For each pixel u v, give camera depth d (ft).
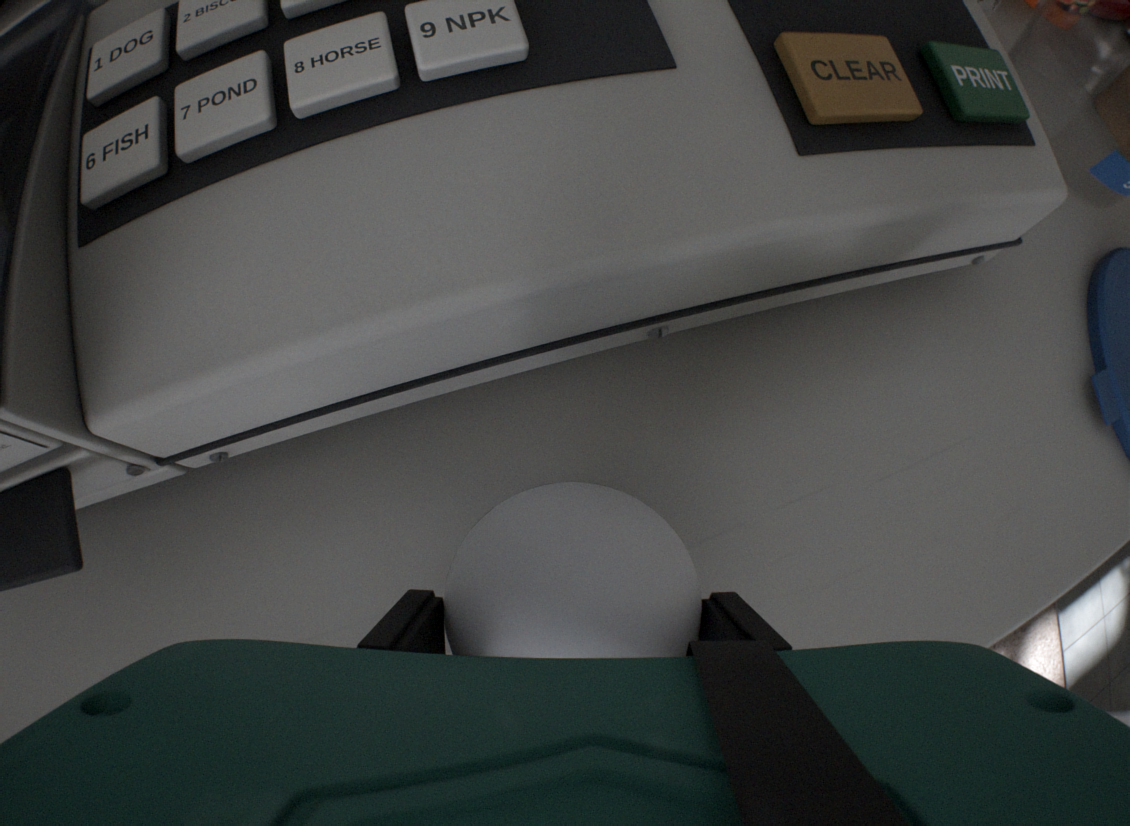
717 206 0.396
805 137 0.402
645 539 0.371
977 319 0.641
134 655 0.512
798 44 0.381
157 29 0.328
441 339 0.415
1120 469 0.614
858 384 0.612
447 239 0.377
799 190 0.403
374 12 0.370
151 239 0.354
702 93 0.397
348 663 0.180
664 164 0.393
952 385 0.620
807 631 0.556
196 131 0.334
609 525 0.368
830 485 0.588
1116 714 0.582
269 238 0.364
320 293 0.368
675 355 0.607
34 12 0.327
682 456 0.587
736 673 0.166
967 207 0.428
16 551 0.358
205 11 0.333
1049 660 3.414
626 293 0.433
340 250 0.370
